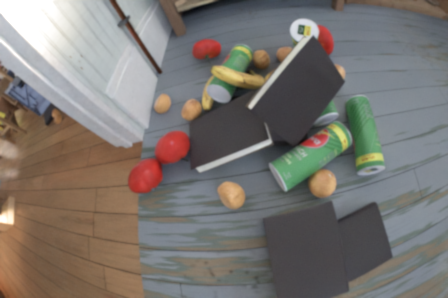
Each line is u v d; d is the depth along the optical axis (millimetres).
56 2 178
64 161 569
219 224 372
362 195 332
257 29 641
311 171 336
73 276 346
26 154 729
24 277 341
